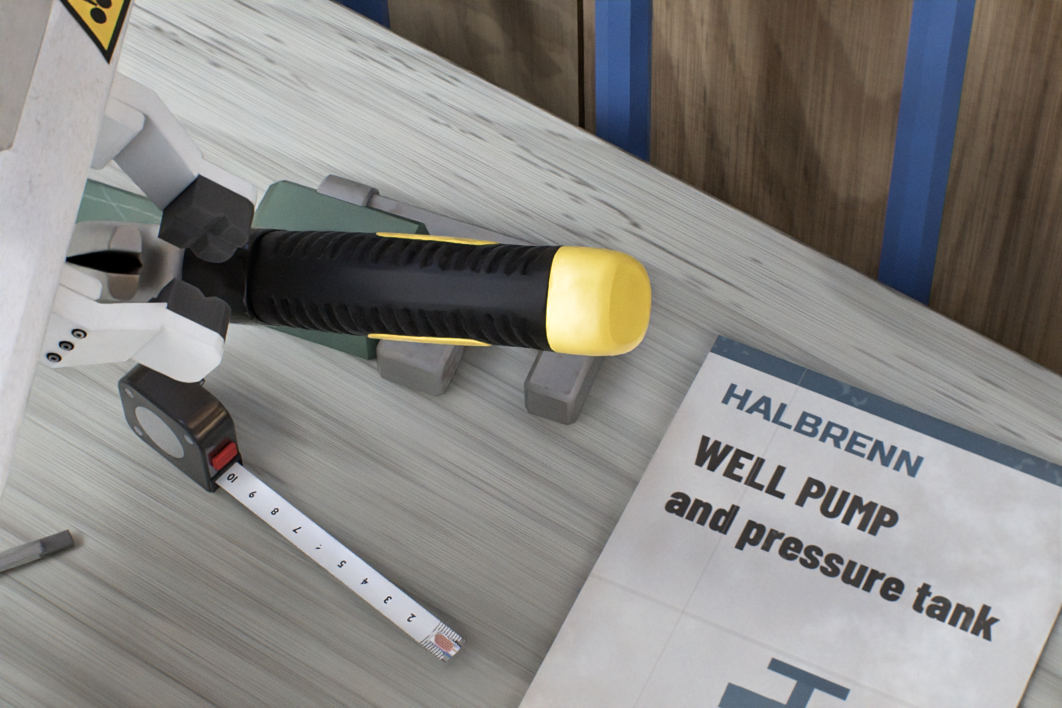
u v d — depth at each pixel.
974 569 0.963
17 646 0.960
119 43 0.719
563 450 0.996
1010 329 1.194
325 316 0.749
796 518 0.975
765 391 1.002
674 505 0.978
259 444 1.000
